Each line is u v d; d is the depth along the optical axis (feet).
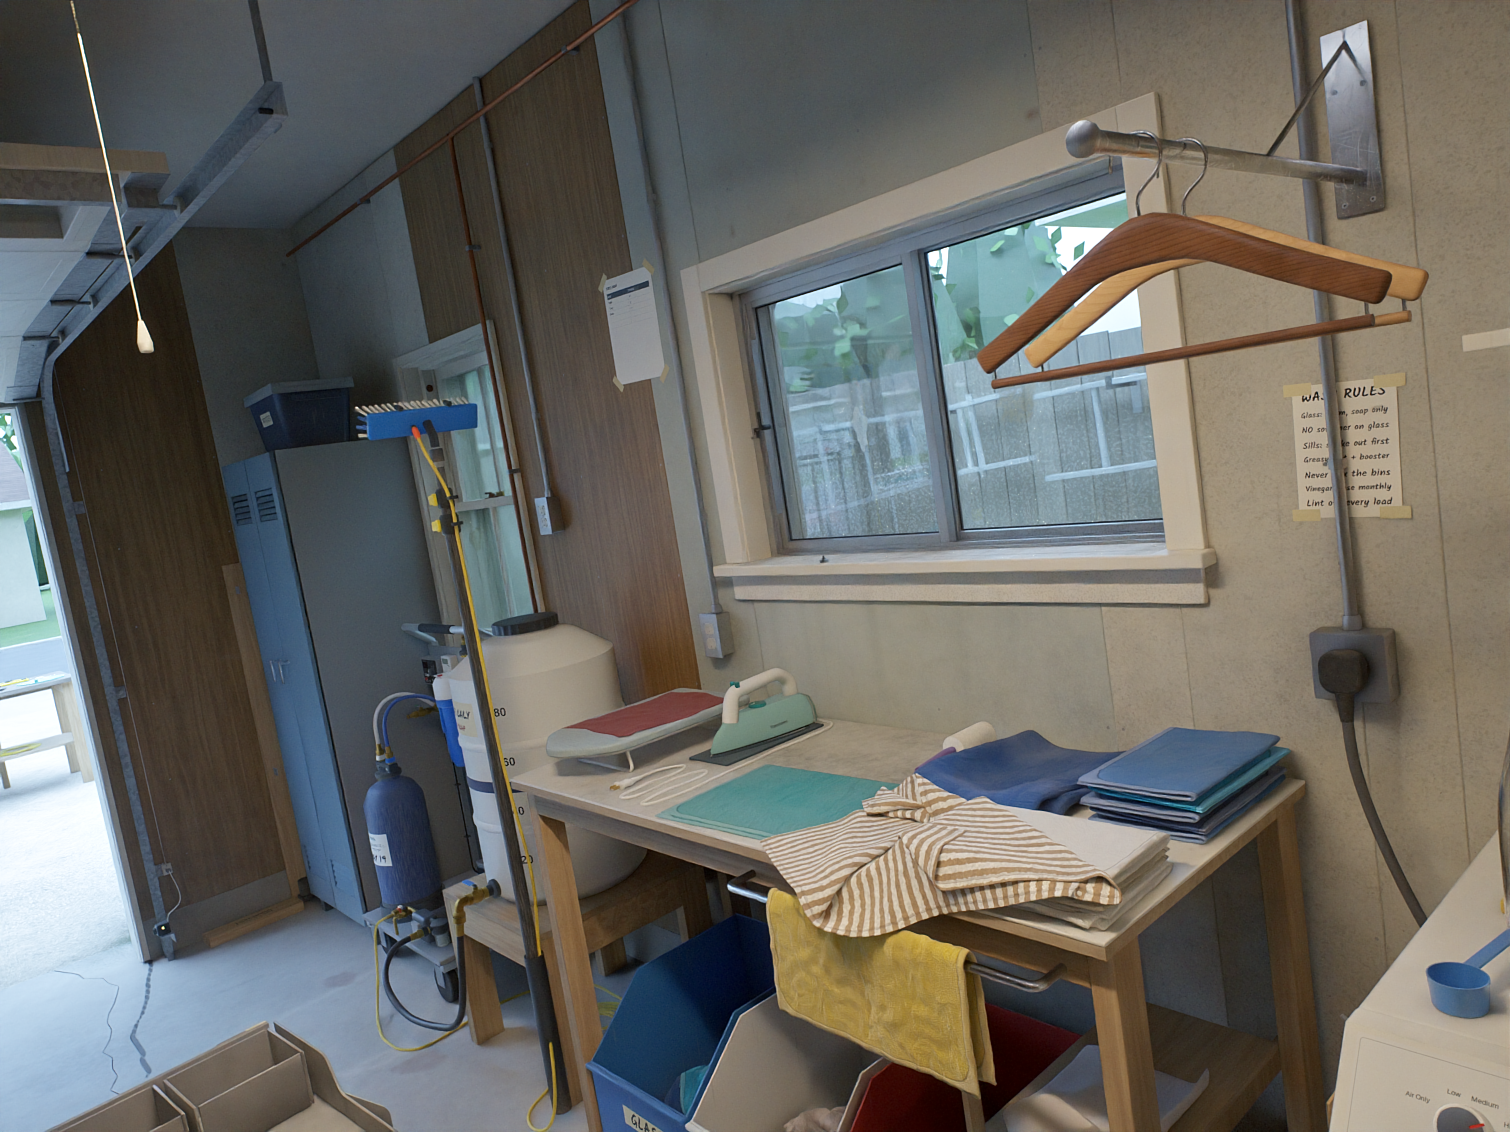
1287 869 5.422
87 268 8.496
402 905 11.620
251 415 13.989
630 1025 8.293
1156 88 5.435
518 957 8.802
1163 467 5.732
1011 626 6.743
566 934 8.007
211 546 13.632
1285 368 5.224
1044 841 4.691
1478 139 4.479
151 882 12.791
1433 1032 3.095
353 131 11.052
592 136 9.018
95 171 6.590
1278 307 5.195
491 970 9.958
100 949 13.678
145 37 8.270
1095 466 14.738
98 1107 3.359
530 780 7.754
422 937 10.907
